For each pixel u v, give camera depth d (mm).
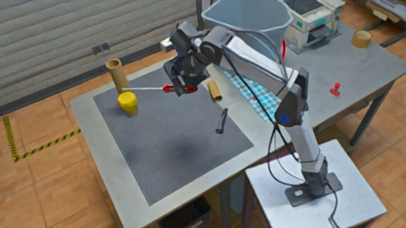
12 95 2412
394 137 2204
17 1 1993
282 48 1507
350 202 972
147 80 1399
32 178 2099
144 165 1124
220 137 1189
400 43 2848
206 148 1160
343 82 1351
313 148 824
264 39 1187
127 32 2592
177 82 852
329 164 1059
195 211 1912
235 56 669
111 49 2617
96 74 2699
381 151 2136
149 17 2606
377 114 2339
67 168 2139
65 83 2600
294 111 702
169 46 805
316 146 837
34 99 2538
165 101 1315
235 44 693
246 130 1207
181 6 2704
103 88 1379
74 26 2307
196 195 1047
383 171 2040
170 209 1018
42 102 2539
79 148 2240
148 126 1234
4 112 2460
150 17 2611
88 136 1216
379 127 2263
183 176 1091
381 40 2884
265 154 1137
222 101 1305
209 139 1185
